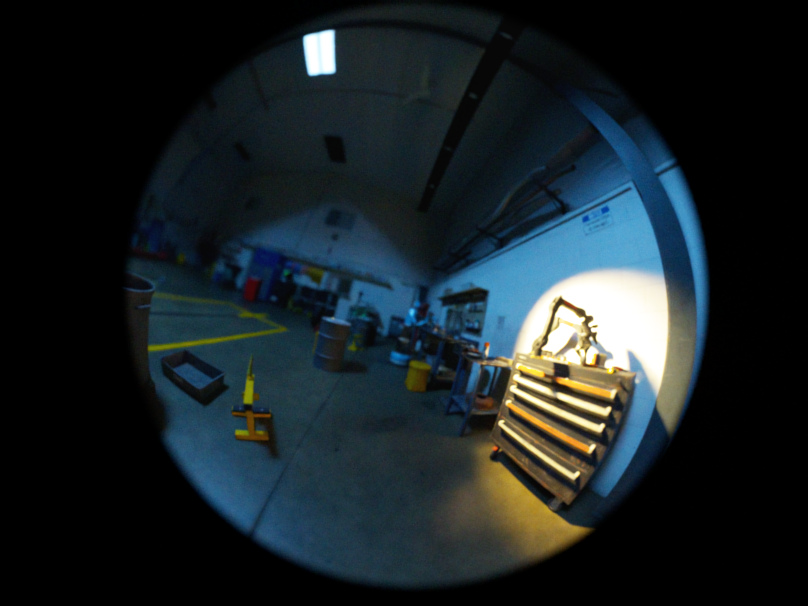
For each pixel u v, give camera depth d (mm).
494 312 2421
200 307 1517
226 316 1965
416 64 1690
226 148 3032
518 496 455
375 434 1068
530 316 1689
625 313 623
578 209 1150
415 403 1803
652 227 344
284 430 712
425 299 7166
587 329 749
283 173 6319
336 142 3818
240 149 3038
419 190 6895
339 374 2017
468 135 3612
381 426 1200
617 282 726
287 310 5332
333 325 2047
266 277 5207
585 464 284
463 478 700
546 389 757
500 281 2461
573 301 1162
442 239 7642
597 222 924
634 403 327
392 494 522
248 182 5722
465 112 1690
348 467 648
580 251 1139
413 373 2225
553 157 1385
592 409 423
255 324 2434
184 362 472
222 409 492
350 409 1320
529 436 726
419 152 4838
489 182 3861
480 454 970
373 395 1746
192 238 3500
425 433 1228
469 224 4730
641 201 402
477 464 845
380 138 4532
